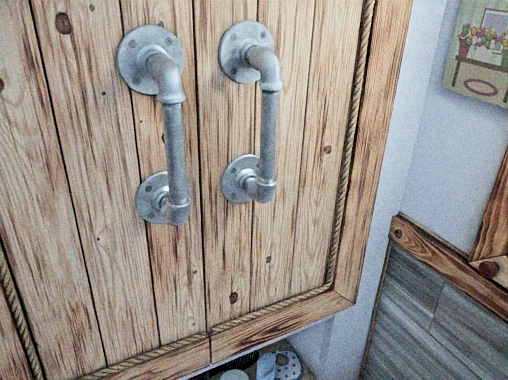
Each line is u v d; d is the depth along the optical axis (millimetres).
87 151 518
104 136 520
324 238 806
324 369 1089
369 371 1145
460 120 755
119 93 506
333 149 714
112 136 524
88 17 455
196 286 703
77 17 450
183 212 531
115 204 567
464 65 707
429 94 800
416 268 911
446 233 835
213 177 623
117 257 605
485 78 681
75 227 554
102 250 588
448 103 769
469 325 822
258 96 599
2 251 514
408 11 641
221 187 634
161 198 575
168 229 625
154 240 622
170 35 498
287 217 734
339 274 854
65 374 653
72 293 596
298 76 616
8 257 530
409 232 888
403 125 814
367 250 939
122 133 529
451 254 810
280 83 516
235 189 645
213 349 770
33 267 551
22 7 424
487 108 706
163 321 702
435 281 873
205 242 670
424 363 953
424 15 718
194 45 529
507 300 724
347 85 668
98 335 651
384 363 1080
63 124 491
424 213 873
